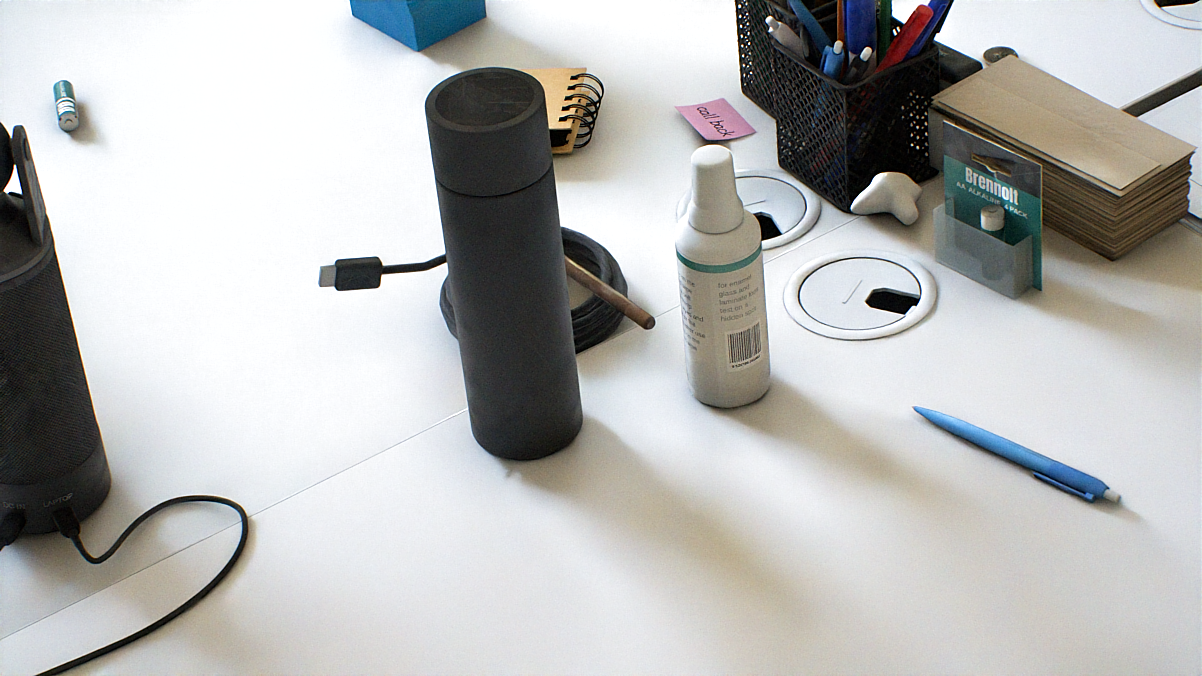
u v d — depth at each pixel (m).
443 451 1.824
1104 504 1.732
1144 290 1.887
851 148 1.977
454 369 1.913
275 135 2.147
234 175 2.111
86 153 2.150
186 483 1.848
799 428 1.811
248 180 2.104
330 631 1.706
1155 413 1.792
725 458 1.795
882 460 1.781
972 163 1.886
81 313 1.997
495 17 2.247
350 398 1.900
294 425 1.883
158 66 2.235
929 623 1.668
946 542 1.719
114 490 1.848
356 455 1.854
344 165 2.108
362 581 1.737
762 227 2.140
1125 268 1.907
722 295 1.777
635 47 2.196
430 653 1.685
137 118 2.181
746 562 1.721
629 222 2.023
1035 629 1.656
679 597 1.703
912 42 1.954
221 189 2.099
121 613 1.734
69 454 1.795
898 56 1.961
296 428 1.881
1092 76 2.116
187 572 1.757
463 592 1.722
